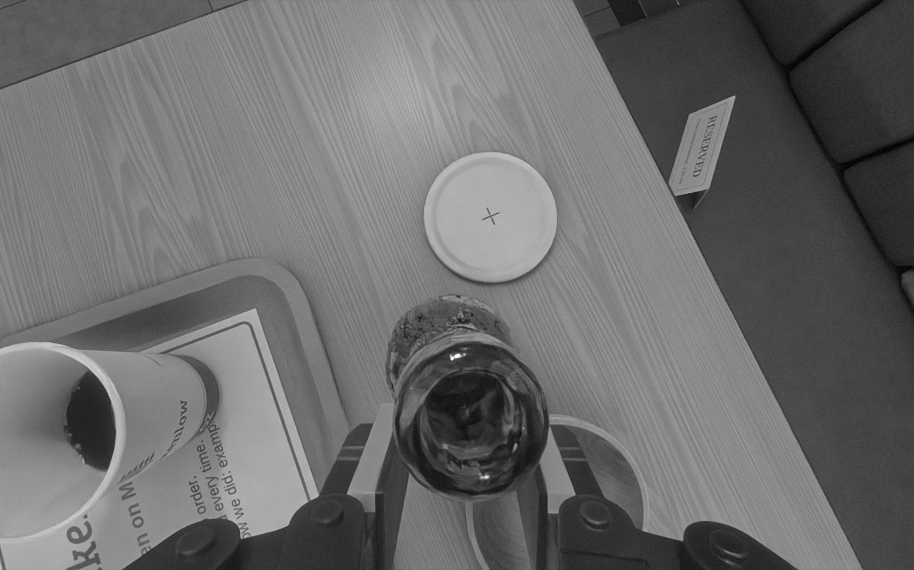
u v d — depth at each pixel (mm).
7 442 202
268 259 297
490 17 326
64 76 308
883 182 570
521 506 100
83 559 266
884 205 582
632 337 300
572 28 328
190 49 314
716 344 301
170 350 283
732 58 655
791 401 586
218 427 278
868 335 608
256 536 73
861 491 575
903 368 605
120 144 303
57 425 226
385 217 304
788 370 592
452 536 279
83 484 214
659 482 288
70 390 231
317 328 276
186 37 315
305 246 299
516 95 319
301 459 278
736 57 656
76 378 231
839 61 556
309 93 313
